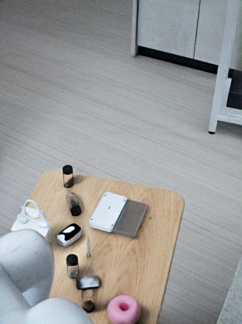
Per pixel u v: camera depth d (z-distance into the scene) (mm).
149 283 1236
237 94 2852
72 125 3017
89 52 3598
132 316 1127
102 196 1438
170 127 3024
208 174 2750
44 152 2845
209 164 2805
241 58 3246
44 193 1441
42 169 2749
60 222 1367
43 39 3719
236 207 2584
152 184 2688
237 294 1163
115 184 1472
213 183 2702
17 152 2841
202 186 2685
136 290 1221
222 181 2714
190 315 2138
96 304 1191
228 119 2891
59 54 3573
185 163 2807
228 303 1146
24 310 563
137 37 3461
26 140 2914
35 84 3308
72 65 3475
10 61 3501
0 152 2838
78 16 3982
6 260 674
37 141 2910
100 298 1203
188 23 3246
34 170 2743
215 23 3171
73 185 1466
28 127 2997
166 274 1256
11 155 2822
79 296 1205
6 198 2593
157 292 1218
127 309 1170
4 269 603
